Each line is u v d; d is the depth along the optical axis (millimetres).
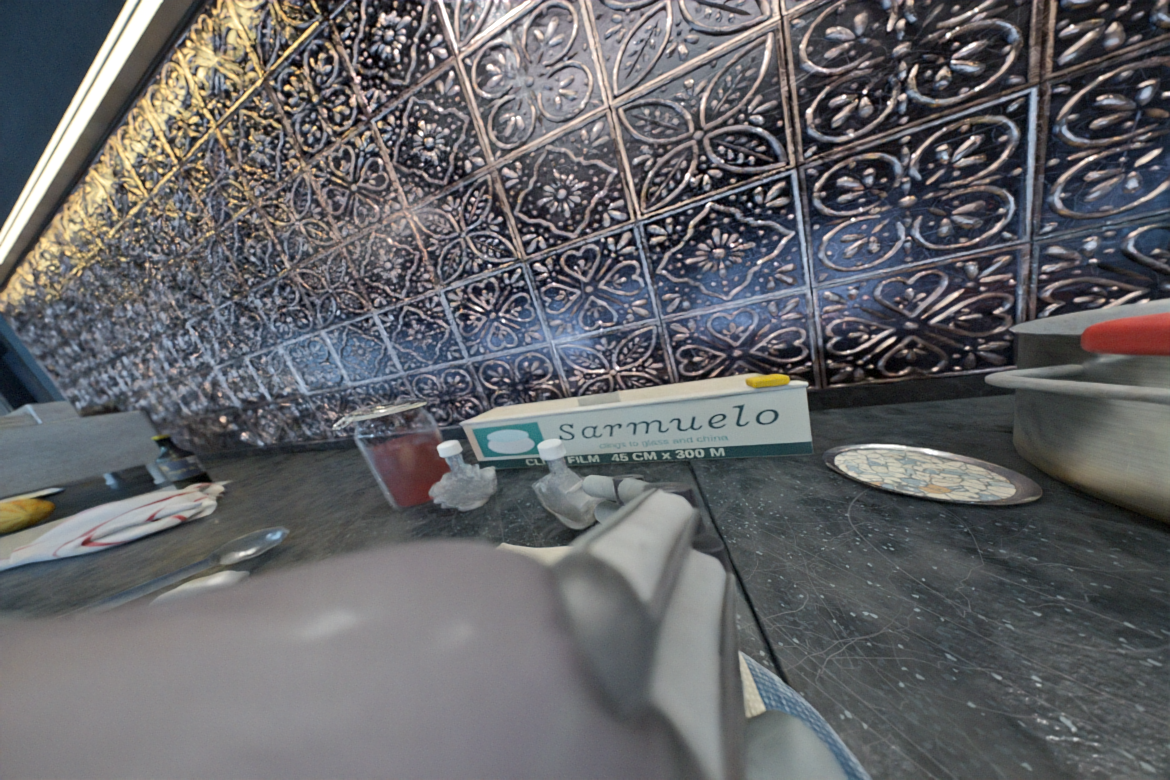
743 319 390
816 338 371
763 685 94
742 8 299
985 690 94
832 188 321
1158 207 260
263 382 805
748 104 321
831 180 319
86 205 793
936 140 287
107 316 968
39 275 1034
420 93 426
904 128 290
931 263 315
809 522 185
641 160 366
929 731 88
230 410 911
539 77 373
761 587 145
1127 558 127
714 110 331
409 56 413
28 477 618
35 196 792
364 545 258
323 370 701
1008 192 282
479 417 411
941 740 85
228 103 534
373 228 524
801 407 262
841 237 332
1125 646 99
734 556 168
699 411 289
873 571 143
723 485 247
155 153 643
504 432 370
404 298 557
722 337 402
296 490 470
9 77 711
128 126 642
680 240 382
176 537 361
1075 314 215
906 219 310
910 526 167
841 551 158
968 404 321
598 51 344
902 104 285
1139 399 114
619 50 340
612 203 394
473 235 470
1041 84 257
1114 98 247
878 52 280
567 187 406
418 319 563
